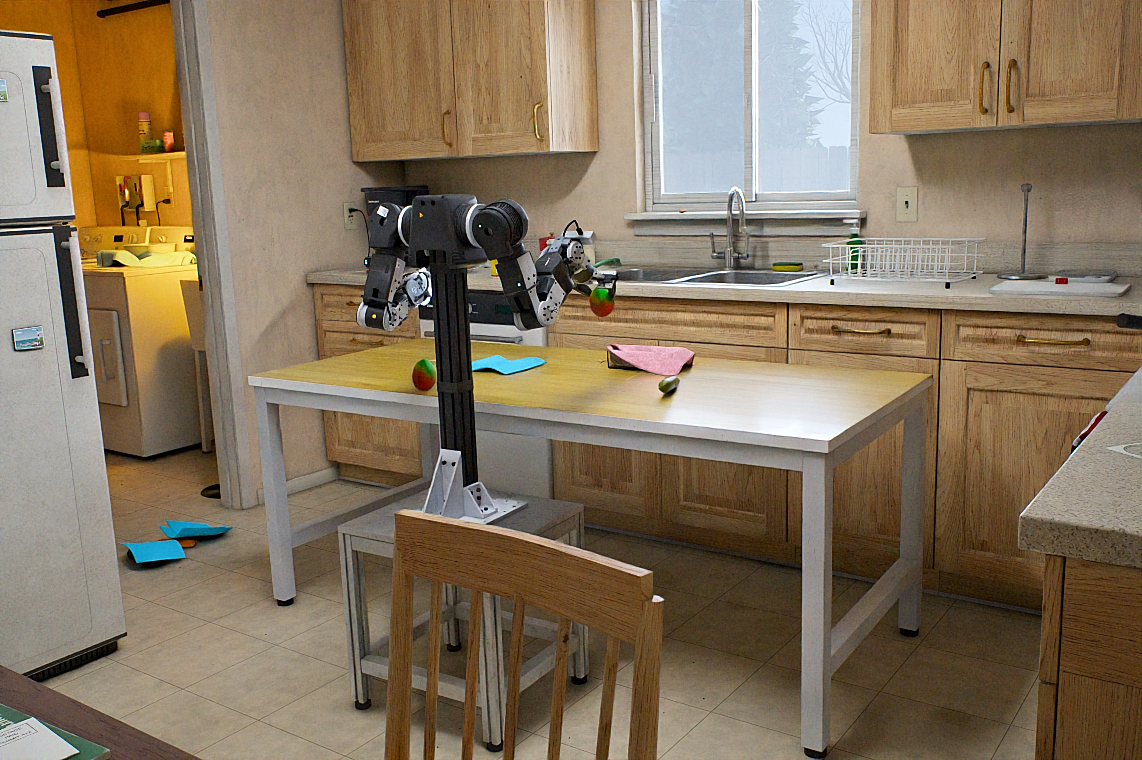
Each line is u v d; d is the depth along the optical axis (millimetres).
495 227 2306
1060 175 3265
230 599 3328
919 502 2807
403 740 1310
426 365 2778
